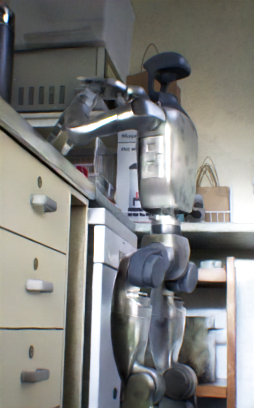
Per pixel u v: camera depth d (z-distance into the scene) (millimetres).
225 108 3174
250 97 3162
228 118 3163
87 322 1901
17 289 1315
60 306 1617
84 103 1957
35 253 1429
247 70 3189
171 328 1965
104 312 1947
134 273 1781
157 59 1989
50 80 2773
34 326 1419
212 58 3231
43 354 1480
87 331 1896
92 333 1890
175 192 1872
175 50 3272
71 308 1847
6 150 1261
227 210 2815
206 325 2649
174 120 1891
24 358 1354
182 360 2558
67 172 1613
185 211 1933
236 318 2943
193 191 1979
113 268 2110
